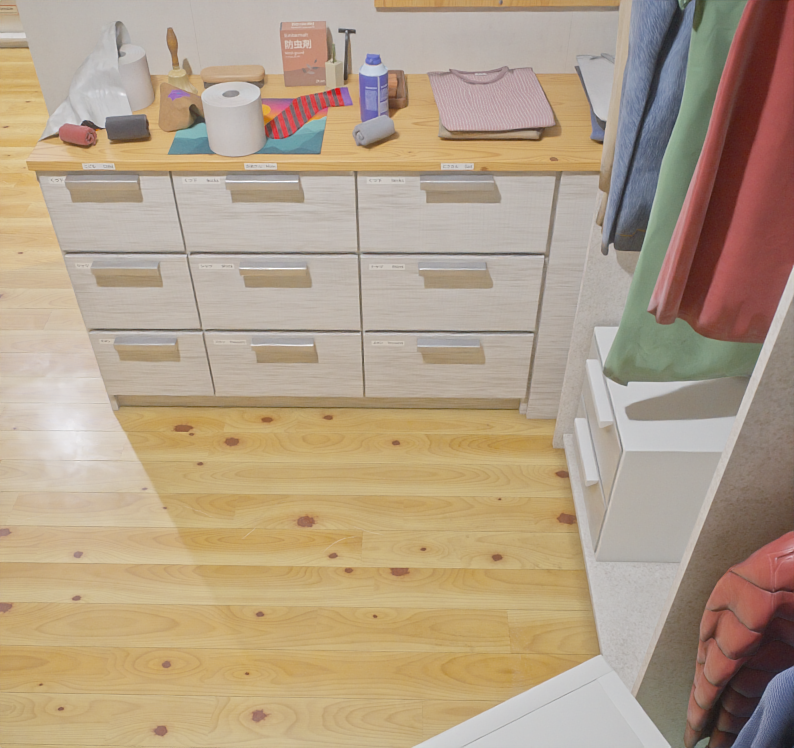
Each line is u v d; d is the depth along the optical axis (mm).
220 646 1884
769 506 1110
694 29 1200
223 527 2122
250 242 2008
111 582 2009
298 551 2066
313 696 1796
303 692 1803
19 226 3140
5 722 1764
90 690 1812
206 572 2026
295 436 2345
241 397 2408
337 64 2047
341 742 1724
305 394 2343
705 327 1318
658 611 1867
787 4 1007
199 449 2315
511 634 1895
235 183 1871
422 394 2332
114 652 1876
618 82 1486
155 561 2051
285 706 1781
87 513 2160
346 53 2108
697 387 1833
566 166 1839
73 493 2208
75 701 1795
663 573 1938
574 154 1850
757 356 1629
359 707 1777
